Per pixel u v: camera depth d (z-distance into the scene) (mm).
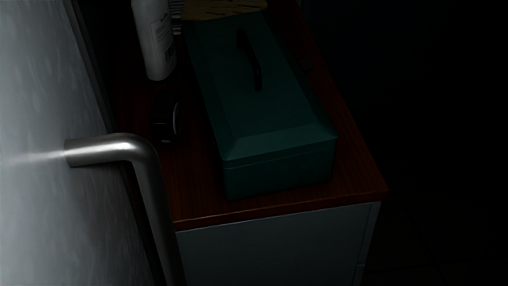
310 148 651
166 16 844
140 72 924
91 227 363
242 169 652
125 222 520
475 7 1551
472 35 1625
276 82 715
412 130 1904
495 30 1625
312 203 694
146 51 853
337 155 747
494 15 1583
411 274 1600
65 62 363
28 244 234
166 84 895
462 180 1847
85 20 774
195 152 771
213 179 730
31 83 276
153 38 834
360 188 700
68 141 323
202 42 798
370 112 1802
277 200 695
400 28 1561
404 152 1952
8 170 223
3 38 245
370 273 1608
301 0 1203
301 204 692
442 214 1749
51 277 260
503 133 1987
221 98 698
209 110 700
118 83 905
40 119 281
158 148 782
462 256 1635
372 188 699
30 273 232
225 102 692
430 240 1681
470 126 1934
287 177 684
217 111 688
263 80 720
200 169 745
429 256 1640
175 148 780
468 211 1752
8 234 213
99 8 945
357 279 875
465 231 1698
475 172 1869
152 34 828
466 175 1862
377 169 723
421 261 1629
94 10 880
